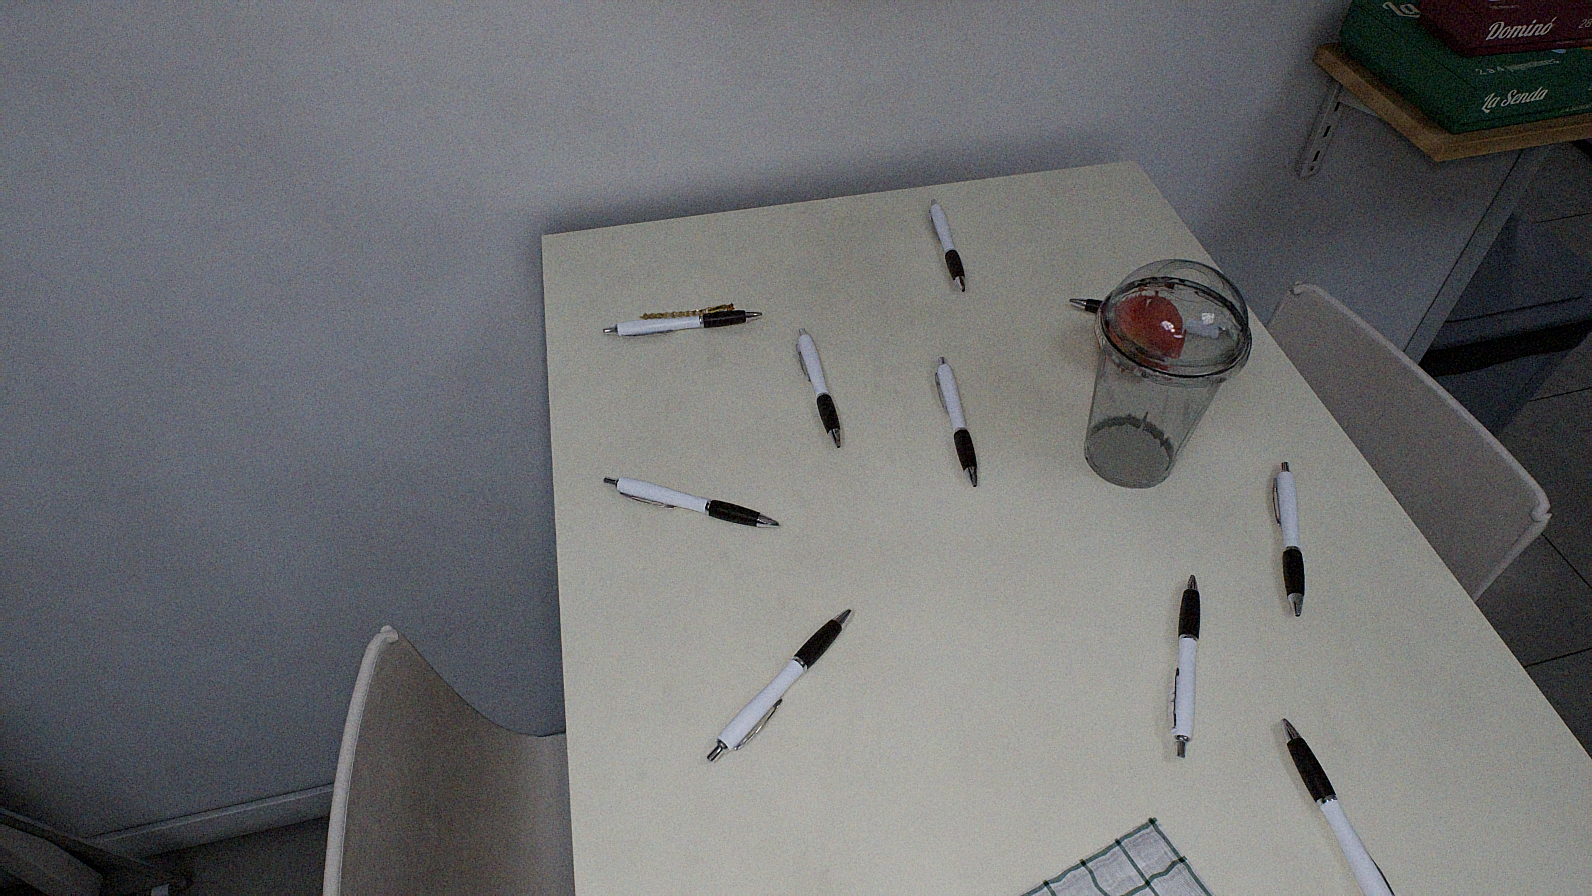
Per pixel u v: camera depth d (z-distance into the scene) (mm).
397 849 780
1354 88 991
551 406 815
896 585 695
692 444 785
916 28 924
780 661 657
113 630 1258
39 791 1479
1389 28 950
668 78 901
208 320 967
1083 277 917
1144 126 1070
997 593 690
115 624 1251
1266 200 1195
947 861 569
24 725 1355
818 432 792
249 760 1553
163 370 996
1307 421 794
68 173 831
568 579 702
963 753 613
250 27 784
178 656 1327
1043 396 816
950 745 616
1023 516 734
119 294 923
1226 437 783
